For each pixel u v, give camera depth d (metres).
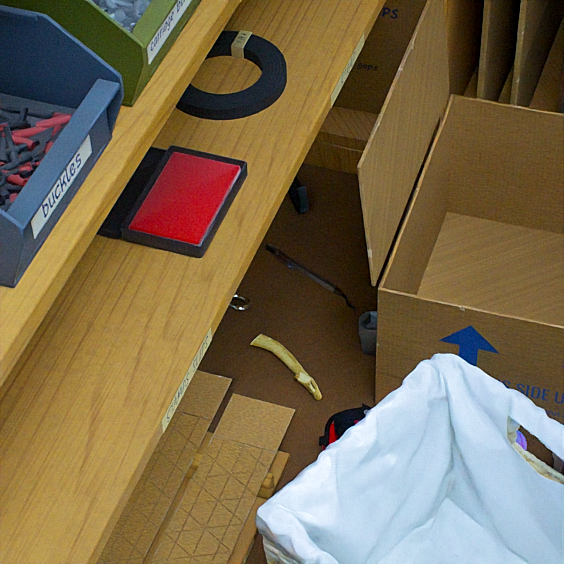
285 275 1.802
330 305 1.767
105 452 1.130
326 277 1.798
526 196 1.806
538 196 1.800
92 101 0.924
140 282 1.248
